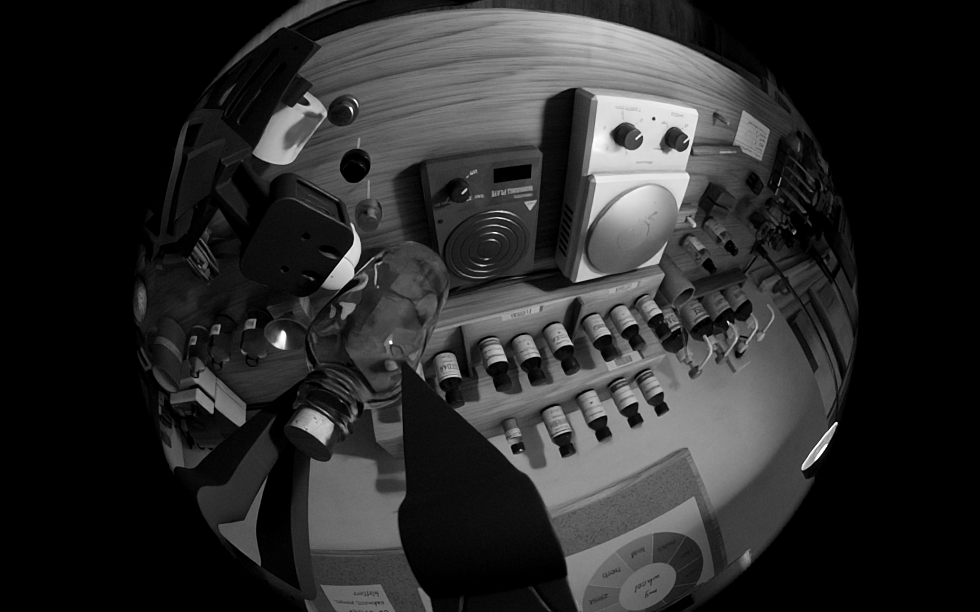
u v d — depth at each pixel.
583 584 0.396
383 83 0.237
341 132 0.259
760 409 0.589
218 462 0.051
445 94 0.265
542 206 0.402
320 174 0.283
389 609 0.351
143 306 0.217
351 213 0.330
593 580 0.399
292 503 0.069
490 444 0.059
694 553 0.393
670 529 0.444
